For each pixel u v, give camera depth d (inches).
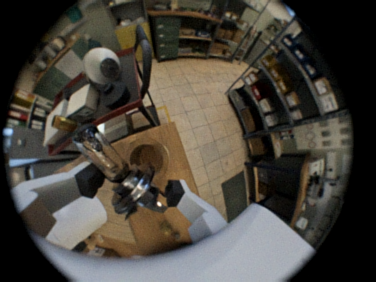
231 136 43.22
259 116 34.93
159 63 45.04
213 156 41.04
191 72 46.01
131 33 19.60
